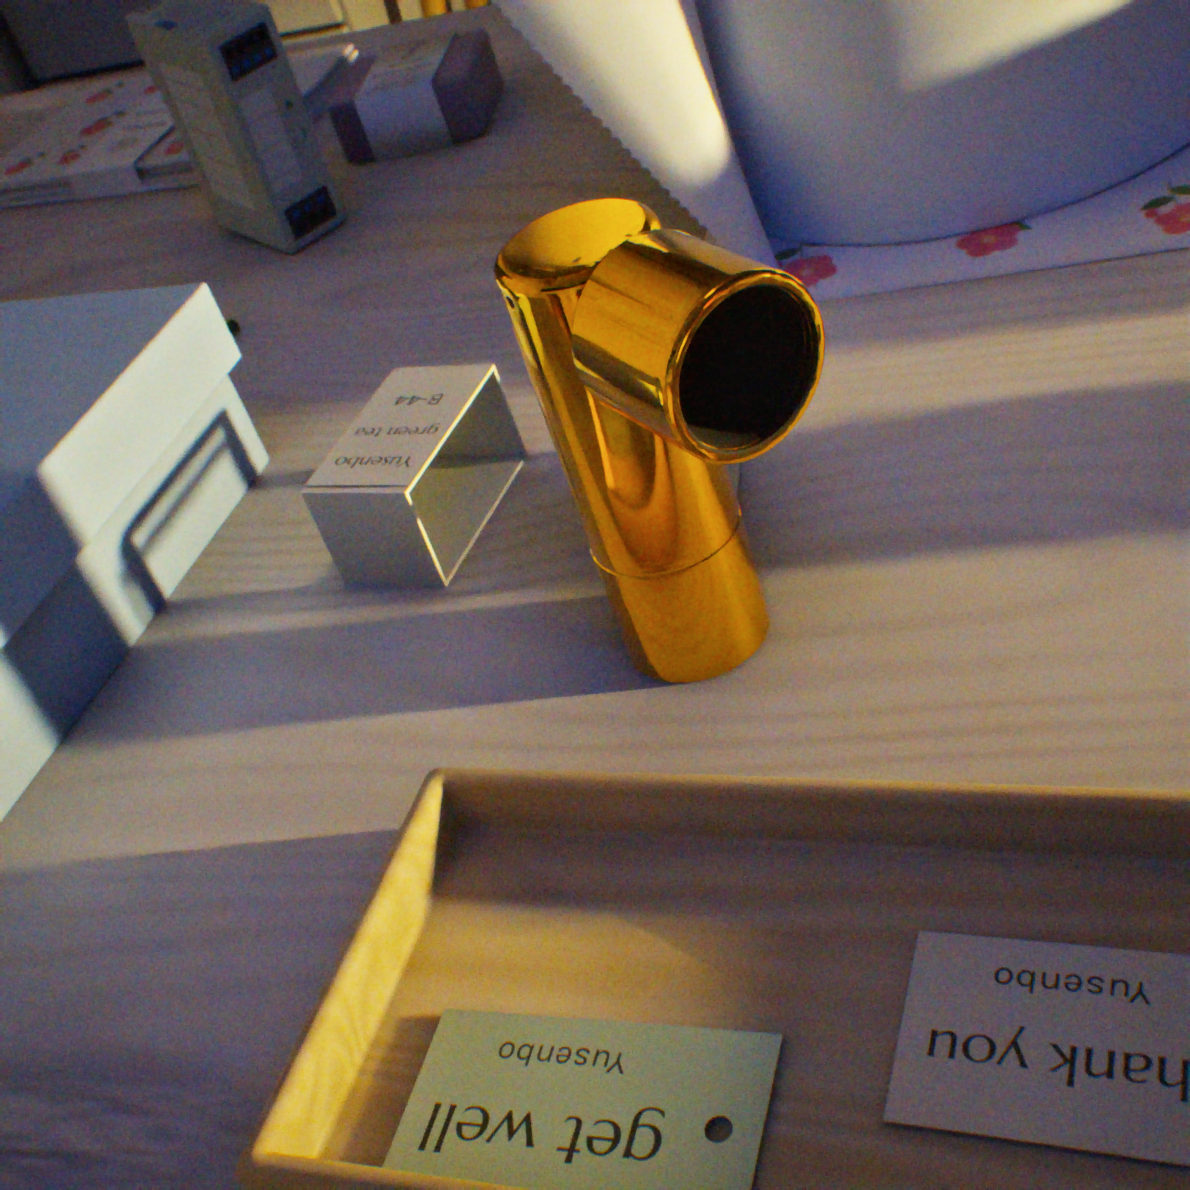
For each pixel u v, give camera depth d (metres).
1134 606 0.364
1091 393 0.429
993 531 0.397
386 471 0.435
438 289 0.591
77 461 0.439
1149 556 0.375
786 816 0.327
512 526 0.458
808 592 0.399
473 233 0.620
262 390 0.568
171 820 0.401
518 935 0.333
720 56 0.512
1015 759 0.339
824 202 0.521
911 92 0.485
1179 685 0.342
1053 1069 0.276
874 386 0.461
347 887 0.365
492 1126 0.298
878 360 0.471
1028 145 0.493
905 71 0.481
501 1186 0.273
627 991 0.314
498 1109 0.301
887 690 0.365
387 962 0.331
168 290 0.494
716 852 0.335
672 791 0.333
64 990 0.366
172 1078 0.337
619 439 0.342
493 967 0.329
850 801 0.318
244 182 0.642
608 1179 0.283
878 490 0.423
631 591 0.371
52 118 0.840
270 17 0.607
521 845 0.353
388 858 0.340
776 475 0.441
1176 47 0.493
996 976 0.292
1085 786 0.328
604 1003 0.314
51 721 0.436
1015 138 0.491
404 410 0.458
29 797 0.425
